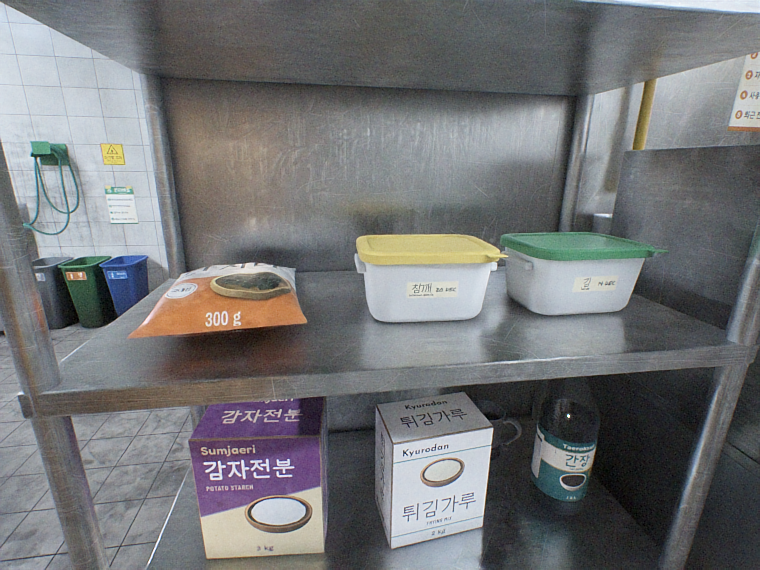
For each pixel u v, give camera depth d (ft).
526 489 2.634
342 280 2.548
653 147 2.915
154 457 5.664
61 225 10.239
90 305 9.887
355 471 2.770
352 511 2.449
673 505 2.375
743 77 2.863
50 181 9.912
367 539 2.266
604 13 1.263
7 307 1.170
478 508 2.297
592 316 1.979
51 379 1.284
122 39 1.591
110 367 1.424
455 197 2.789
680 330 1.820
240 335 1.706
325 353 1.552
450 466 2.145
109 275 9.699
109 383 1.321
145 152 10.056
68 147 9.760
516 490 2.625
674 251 2.312
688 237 2.221
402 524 2.175
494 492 2.606
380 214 2.740
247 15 1.319
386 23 1.376
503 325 1.851
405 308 1.805
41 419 1.287
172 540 2.245
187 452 5.771
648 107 2.666
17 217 1.157
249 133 2.463
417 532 2.222
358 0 1.188
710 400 1.814
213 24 1.407
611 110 2.784
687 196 2.219
